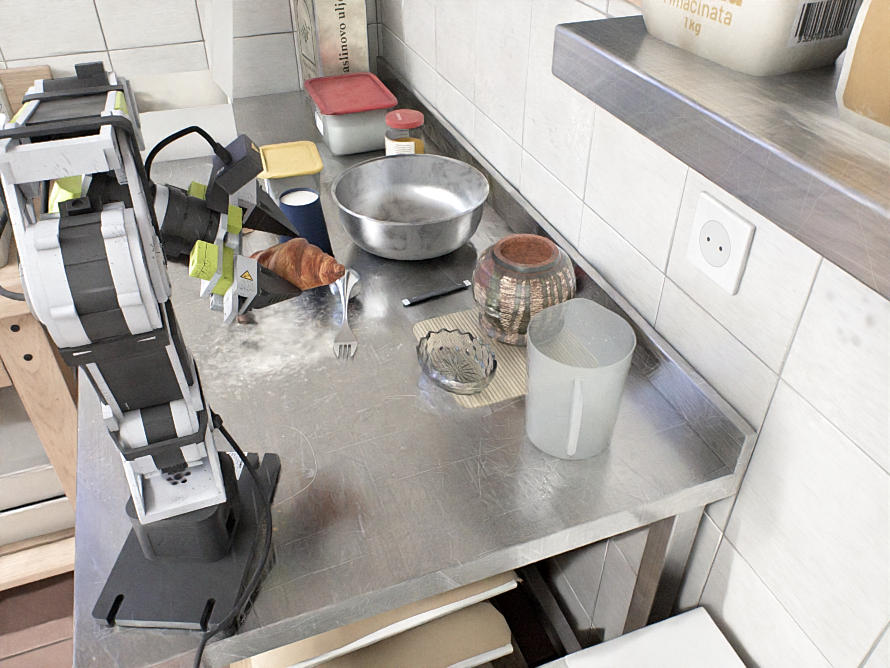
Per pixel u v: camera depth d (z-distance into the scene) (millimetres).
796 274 704
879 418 649
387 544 753
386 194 1297
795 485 769
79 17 1561
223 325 1047
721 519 907
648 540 954
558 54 464
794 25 363
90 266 452
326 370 969
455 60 1397
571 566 1401
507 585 1149
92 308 457
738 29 375
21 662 1573
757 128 328
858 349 654
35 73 1565
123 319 470
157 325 490
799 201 306
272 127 1617
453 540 757
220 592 697
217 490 690
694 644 898
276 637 695
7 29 1528
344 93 1520
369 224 1105
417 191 1305
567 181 1088
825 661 785
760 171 323
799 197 305
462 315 1062
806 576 783
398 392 935
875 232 275
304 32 1626
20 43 1550
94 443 865
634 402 921
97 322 464
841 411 688
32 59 1575
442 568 731
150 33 1626
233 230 735
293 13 1707
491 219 1291
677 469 834
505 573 1153
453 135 1433
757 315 767
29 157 431
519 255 966
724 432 826
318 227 1121
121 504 794
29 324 1196
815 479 739
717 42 390
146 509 679
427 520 777
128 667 651
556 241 1116
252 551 740
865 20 307
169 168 1453
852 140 317
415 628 1187
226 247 736
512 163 1256
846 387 676
